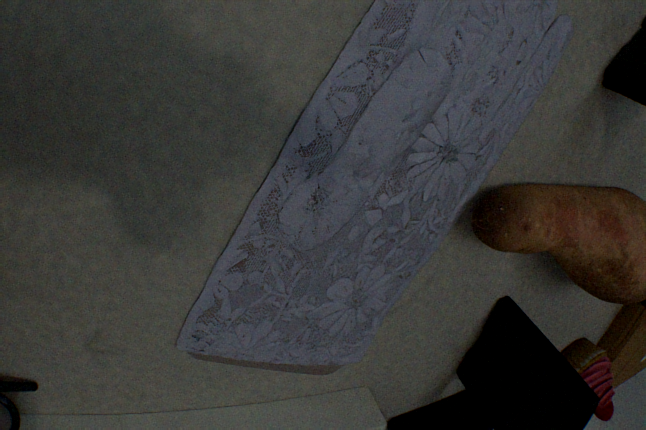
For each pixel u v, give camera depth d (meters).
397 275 0.190
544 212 0.169
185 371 0.181
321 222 0.157
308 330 0.189
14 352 0.143
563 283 0.263
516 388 0.213
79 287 0.140
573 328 0.318
